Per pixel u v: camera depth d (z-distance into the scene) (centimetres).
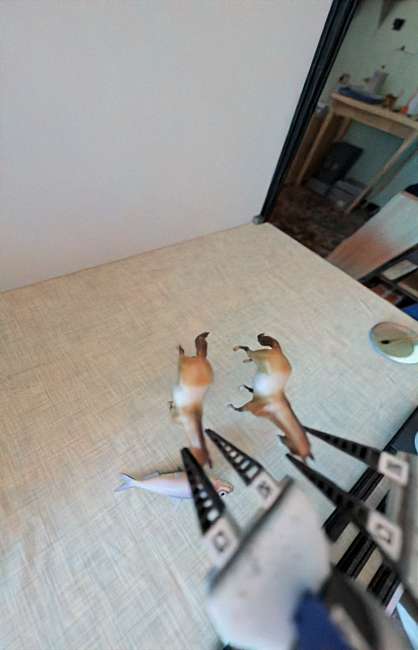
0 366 40.2
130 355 44.8
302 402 44.1
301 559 12.3
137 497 32.6
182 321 51.1
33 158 30.9
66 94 27.0
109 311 50.0
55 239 44.1
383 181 220.5
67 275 54.1
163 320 50.6
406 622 70.9
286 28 32.7
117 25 24.4
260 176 59.4
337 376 48.5
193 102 35.1
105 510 31.3
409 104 155.0
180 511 32.3
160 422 38.6
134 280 56.2
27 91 25.2
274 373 22.3
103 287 53.6
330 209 232.6
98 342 45.4
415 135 154.5
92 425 36.9
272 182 63.5
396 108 167.9
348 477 37.8
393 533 13.8
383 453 17.3
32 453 33.8
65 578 27.3
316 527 13.4
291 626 10.5
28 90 25.2
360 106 163.3
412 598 11.0
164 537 30.6
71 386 39.9
